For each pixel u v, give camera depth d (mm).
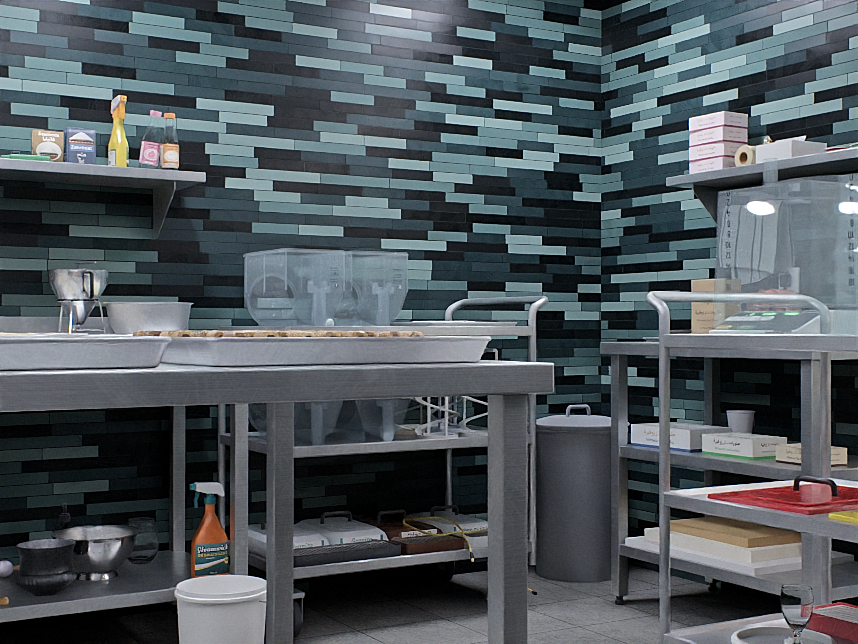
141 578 3426
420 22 4383
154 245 3881
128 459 3837
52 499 3718
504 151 4569
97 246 3789
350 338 1504
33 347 1314
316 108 4172
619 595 3959
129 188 3841
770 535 3639
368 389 1459
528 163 4625
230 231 4012
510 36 4583
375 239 4288
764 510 2498
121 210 3827
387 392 1473
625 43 4677
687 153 4377
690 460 3673
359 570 3606
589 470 4300
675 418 4429
